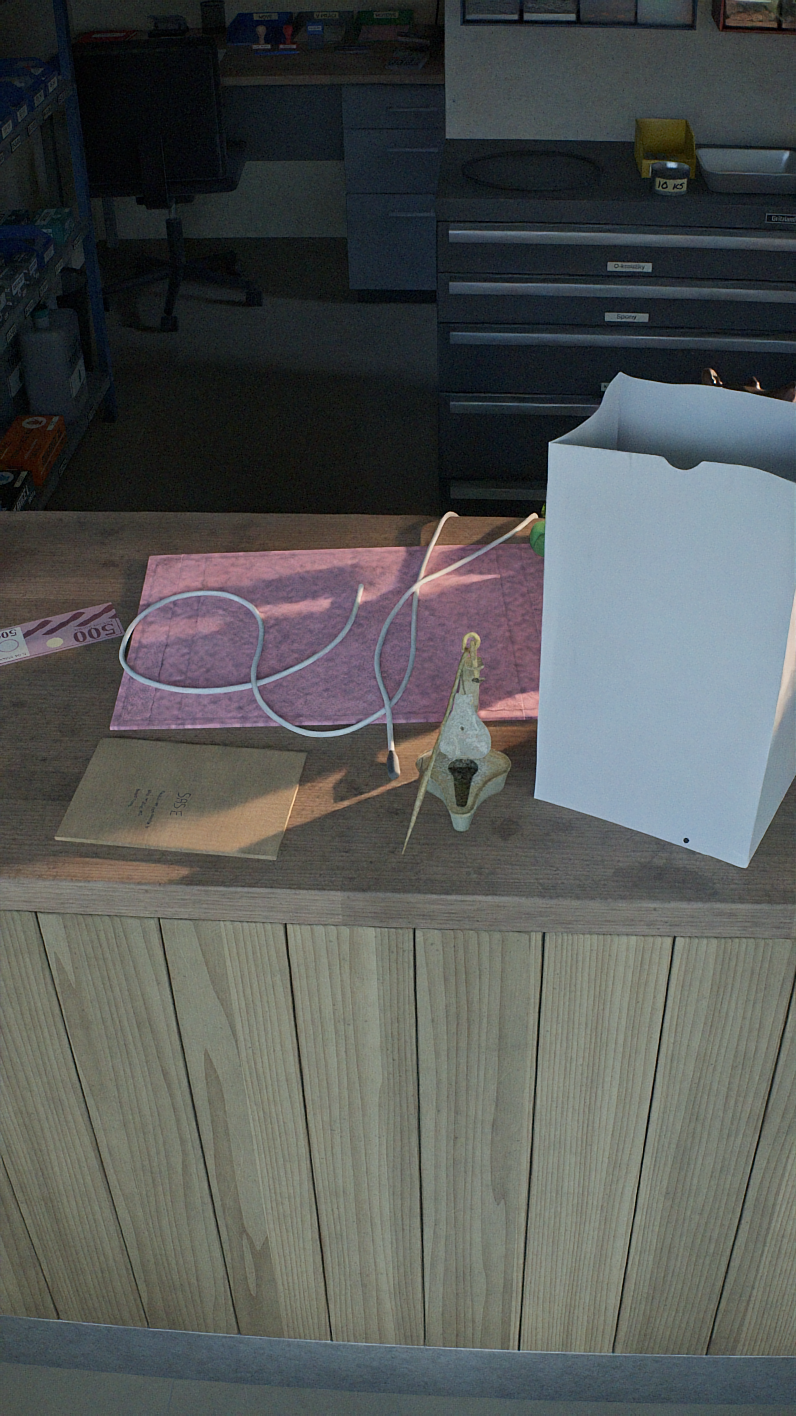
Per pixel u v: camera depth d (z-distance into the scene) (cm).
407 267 455.2
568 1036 140.6
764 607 117.6
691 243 273.7
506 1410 184.8
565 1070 143.8
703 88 296.5
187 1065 147.2
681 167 278.7
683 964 133.7
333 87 477.9
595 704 130.3
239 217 515.0
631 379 126.4
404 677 154.2
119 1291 175.5
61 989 141.4
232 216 514.9
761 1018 137.6
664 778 131.3
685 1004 136.9
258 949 136.0
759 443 125.5
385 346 441.6
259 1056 145.4
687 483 114.9
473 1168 154.6
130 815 138.6
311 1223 163.0
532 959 134.4
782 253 276.9
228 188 432.0
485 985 136.9
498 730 148.4
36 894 133.5
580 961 134.2
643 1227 159.7
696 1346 175.2
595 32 291.1
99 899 133.3
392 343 443.3
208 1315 177.4
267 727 149.4
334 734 147.7
